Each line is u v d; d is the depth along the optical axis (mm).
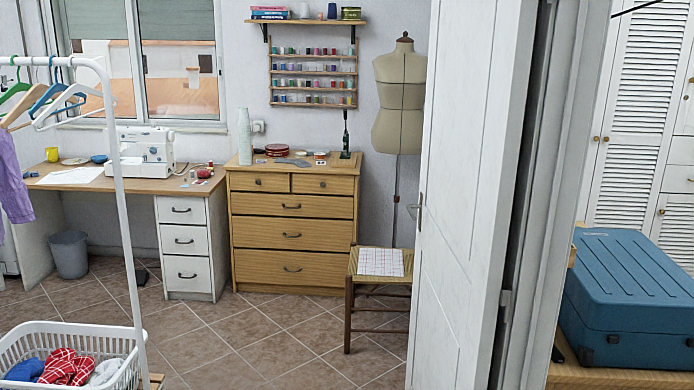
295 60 3308
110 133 1586
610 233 1891
